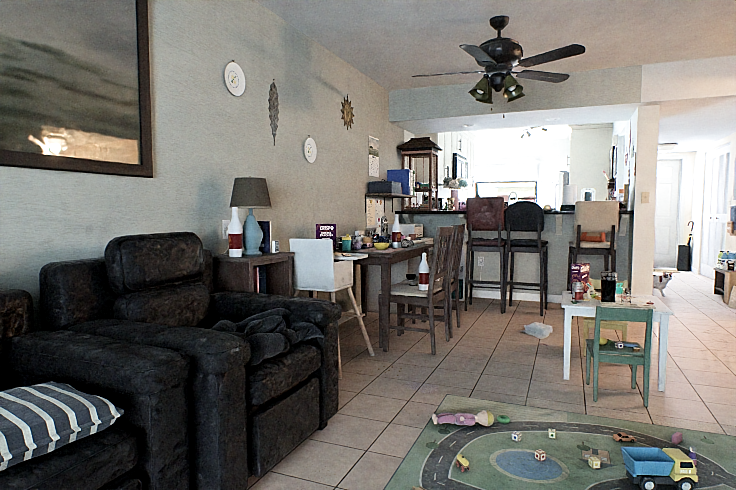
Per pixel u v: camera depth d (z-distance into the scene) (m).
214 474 1.570
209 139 2.835
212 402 1.554
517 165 9.600
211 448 1.565
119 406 1.417
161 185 2.510
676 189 8.725
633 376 2.850
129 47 2.292
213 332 1.668
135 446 1.317
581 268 3.307
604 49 4.178
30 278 1.908
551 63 4.572
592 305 2.953
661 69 4.557
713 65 4.400
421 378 3.045
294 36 3.672
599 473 1.926
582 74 4.817
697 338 4.007
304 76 3.825
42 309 1.856
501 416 2.418
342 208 4.532
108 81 2.193
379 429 2.331
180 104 2.617
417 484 1.850
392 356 3.508
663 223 8.837
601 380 3.006
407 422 2.409
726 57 4.359
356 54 4.306
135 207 2.362
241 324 2.164
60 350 1.511
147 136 2.382
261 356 1.789
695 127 6.029
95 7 2.123
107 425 1.269
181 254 2.216
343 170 4.531
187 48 2.654
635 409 2.565
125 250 1.970
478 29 3.718
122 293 1.980
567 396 2.746
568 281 5.041
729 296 5.415
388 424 2.391
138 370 1.369
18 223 1.861
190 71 2.680
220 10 2.895
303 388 2.047
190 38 2.673
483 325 4.465
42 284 1.846
